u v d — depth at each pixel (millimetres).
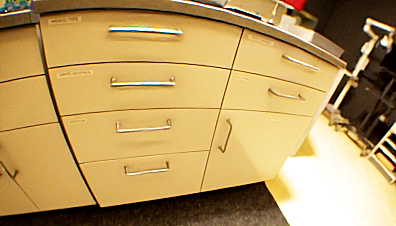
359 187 1571
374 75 2077
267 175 1061
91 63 314
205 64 441
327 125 2491
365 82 2272
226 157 785
